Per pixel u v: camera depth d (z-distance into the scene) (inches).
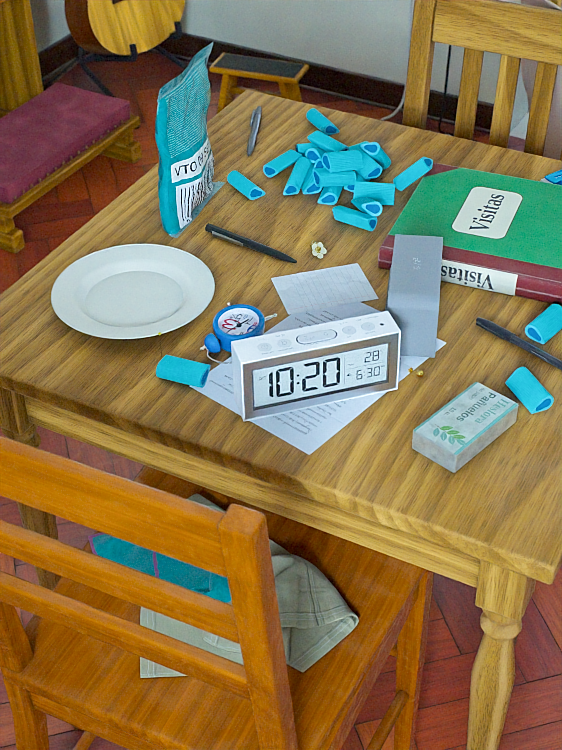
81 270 56.97
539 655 75.92
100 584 44.39
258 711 45.52
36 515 60.17
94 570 43.84
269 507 51.50
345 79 134.16
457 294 56.08
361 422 49.28
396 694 65.57
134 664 53.89
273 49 137.30
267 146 67.26
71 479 39.93
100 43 126.62
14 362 52.68
